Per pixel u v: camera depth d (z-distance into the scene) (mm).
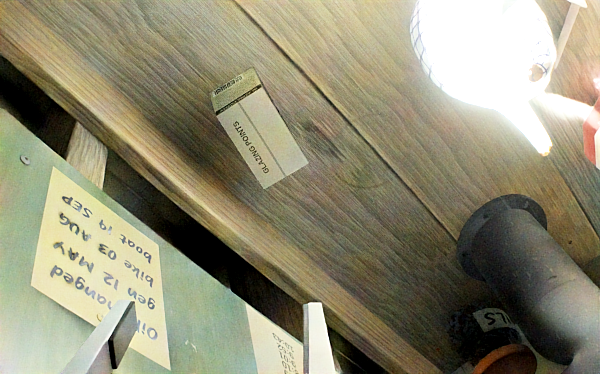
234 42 577
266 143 568
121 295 350
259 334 470
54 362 263
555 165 738
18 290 277
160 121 600
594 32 647
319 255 716
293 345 509
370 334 698
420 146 674
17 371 239
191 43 569
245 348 435
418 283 768
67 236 344
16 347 249
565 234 785
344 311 679
